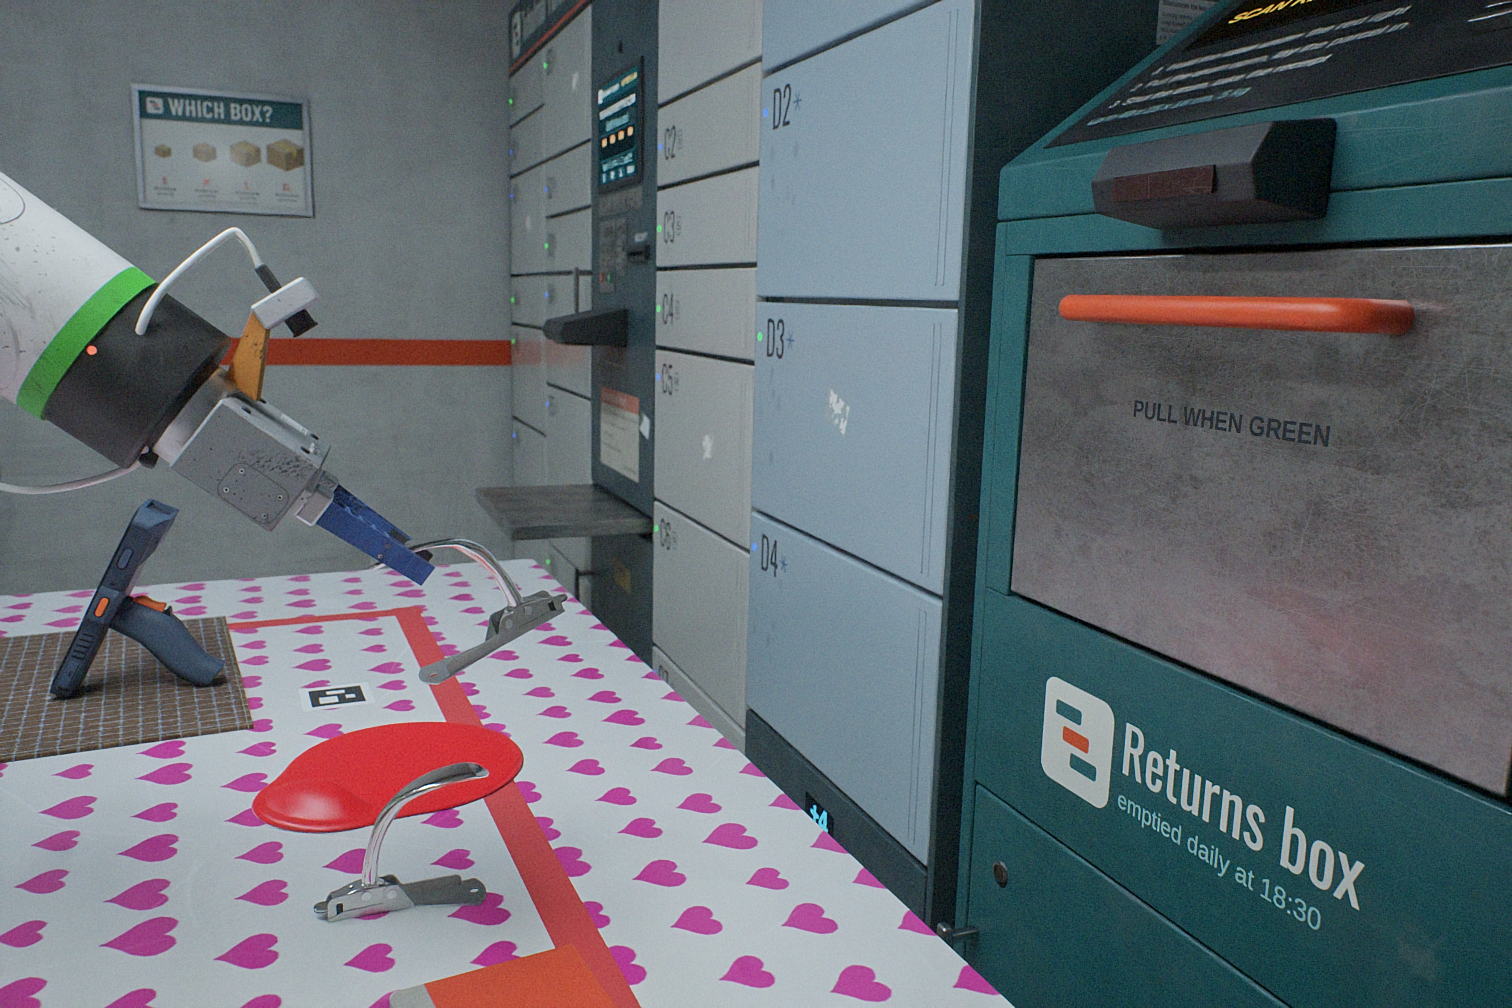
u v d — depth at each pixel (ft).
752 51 5.438
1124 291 3.105
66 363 2.066
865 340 4.492
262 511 2.175
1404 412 2.337
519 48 10.617
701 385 6.305
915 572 4.203
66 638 4.502
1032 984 3.623
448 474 11.878
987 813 3.823
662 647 7.186
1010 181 3.557
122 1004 2.256
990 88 3.729
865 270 4.468
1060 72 3.817
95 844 2.894
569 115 8.906
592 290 8.464
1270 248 3.995
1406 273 2.323
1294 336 2.586
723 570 6.100
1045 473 3.457
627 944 2.509
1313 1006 2.604
